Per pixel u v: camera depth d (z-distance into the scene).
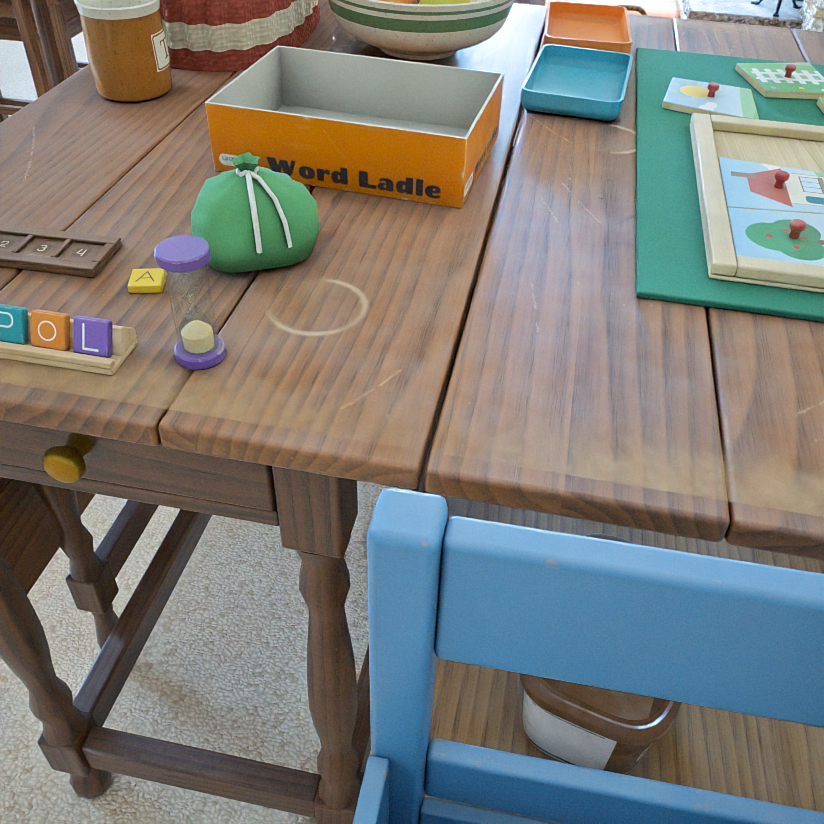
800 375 0.538
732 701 0.359
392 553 0.326
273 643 1.216
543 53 0.957
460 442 0.480
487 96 0.789
